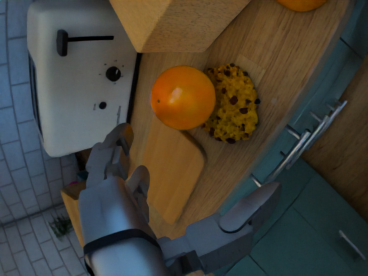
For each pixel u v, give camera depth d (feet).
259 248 1.908
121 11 0.780
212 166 1.134
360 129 2.735
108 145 0.608
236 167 1.019
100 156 0.569
